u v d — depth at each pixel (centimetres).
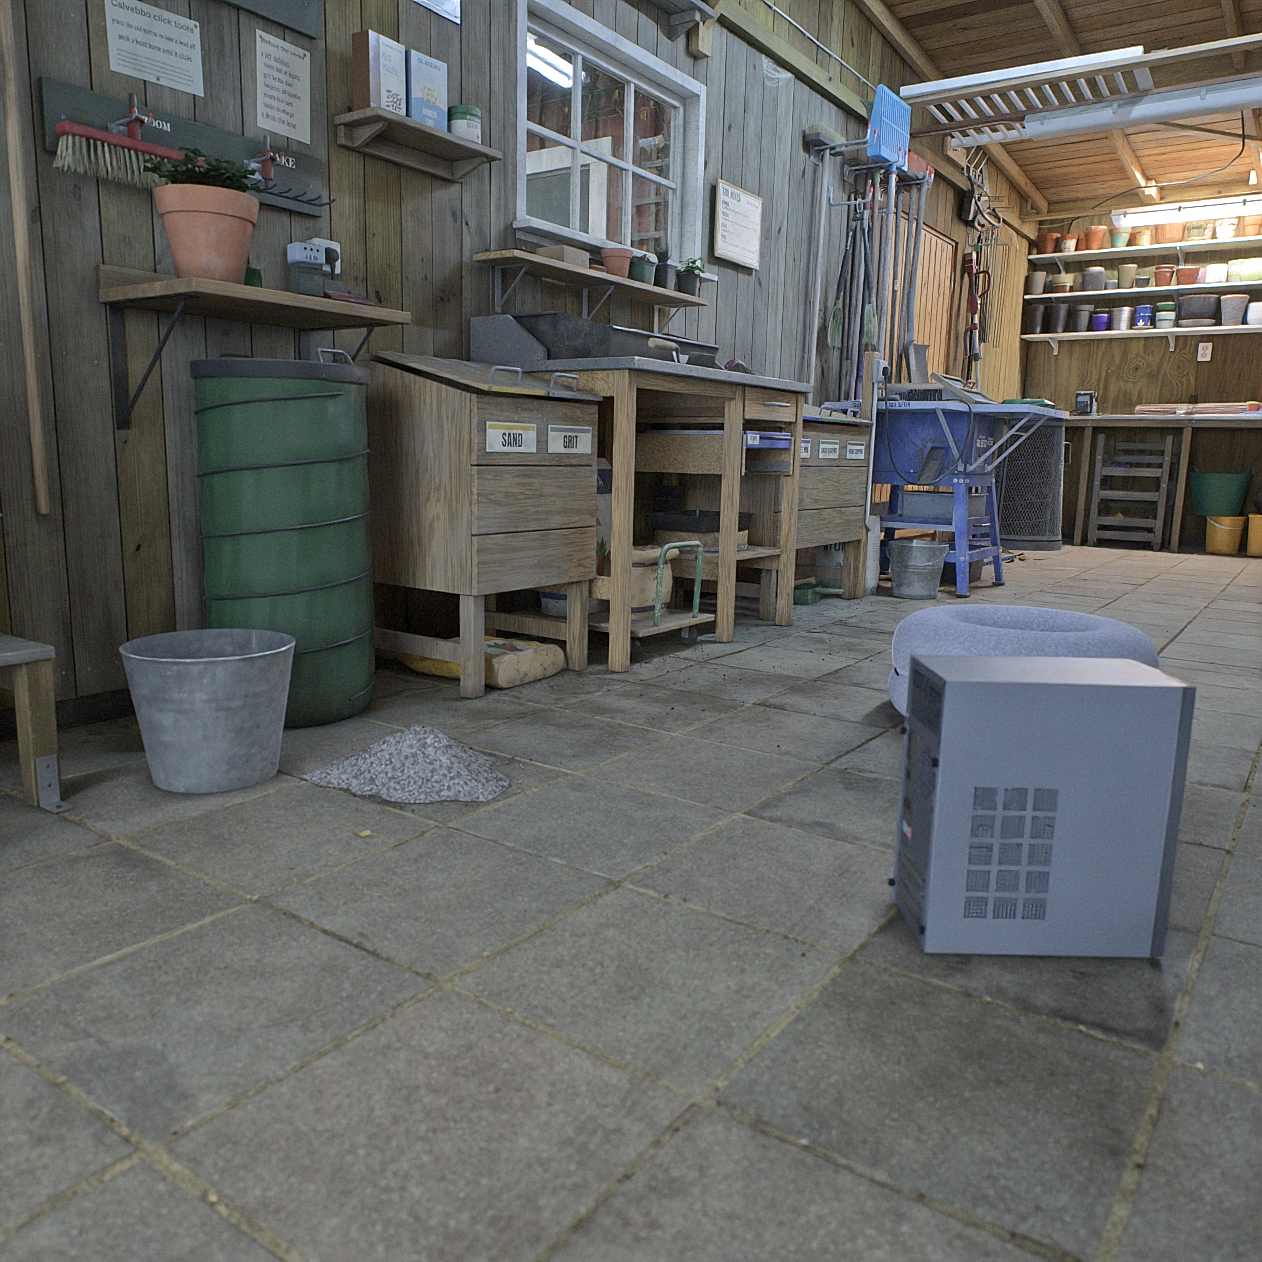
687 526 340.0
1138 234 717.9
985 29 513.3
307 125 246.2
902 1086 99.9
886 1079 100.9
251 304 208.1
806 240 467.6
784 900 141.1
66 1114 92.8
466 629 247.1
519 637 332.0
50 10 196.9
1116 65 439.1
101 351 212.8
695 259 365.2
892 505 523.8
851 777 196.0
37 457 199.5
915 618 241.0
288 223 245.3
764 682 275.4
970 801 122.6
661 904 139.0
